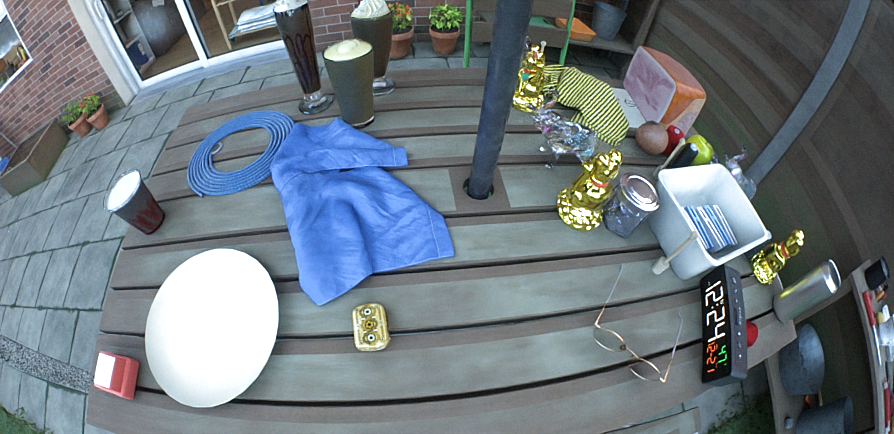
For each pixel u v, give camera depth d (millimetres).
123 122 2050
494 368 378
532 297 422
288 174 498
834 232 551
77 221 1506
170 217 517
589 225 457
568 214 465
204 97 2035
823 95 459
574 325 399
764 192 998
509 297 424
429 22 2080
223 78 2157
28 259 1371
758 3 627
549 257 455
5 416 773
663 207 423
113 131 2003
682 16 1231
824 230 615
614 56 2107
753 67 857
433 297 428
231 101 695
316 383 375
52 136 1855
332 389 371
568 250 456
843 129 399
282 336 410
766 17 623
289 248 473
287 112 646
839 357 463
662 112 551
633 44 1717
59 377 747
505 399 358
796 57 547
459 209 498
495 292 428
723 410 856
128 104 2219
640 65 602
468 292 430
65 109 1758
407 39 1950
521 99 605
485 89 351
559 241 464
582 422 334
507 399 358
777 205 916
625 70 1904
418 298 428
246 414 353
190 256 472
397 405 361
